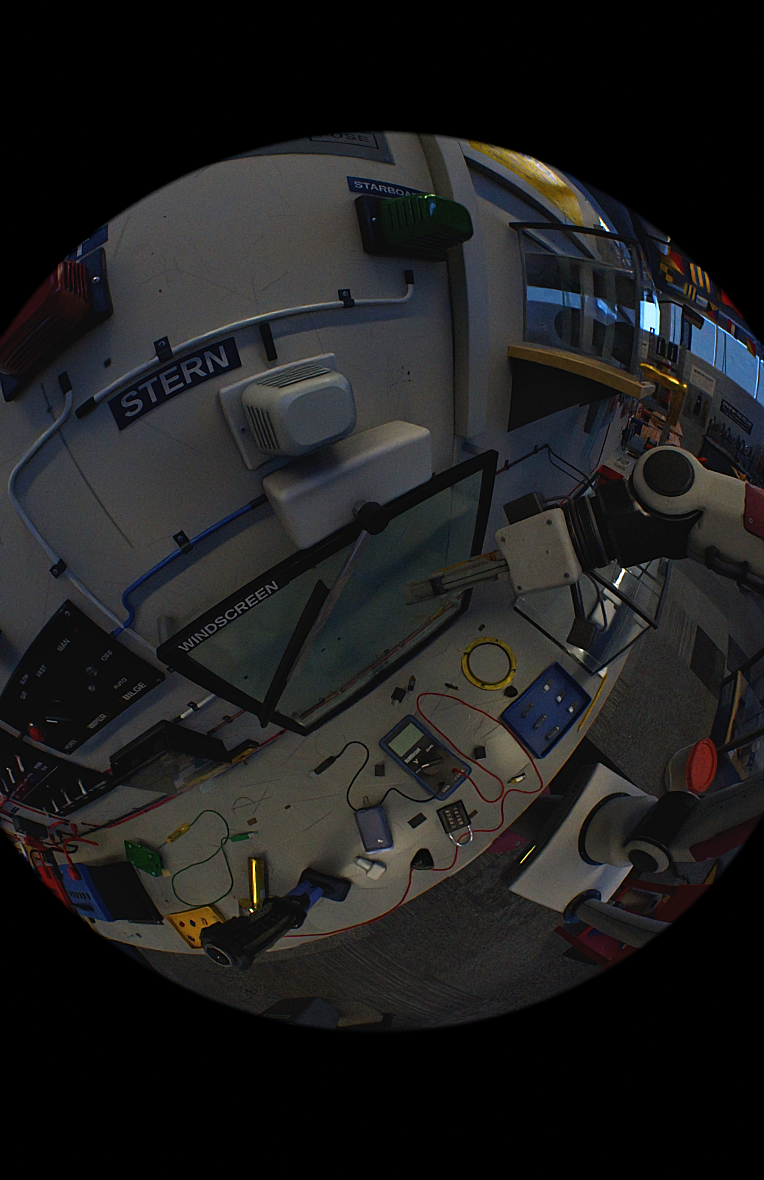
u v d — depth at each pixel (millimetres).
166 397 117
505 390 312
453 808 373
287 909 168
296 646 262
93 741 190
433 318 186
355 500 218
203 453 160
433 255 121
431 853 331
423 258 126
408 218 70
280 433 139
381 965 350
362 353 181
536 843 309
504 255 144
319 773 446
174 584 201
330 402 141
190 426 142
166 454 141
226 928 81
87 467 101
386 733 498
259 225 56
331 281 121
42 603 106
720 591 1248
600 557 170
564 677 501
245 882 283
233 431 156
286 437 141
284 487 179
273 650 269
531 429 417
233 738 401
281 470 198
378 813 361
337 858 337
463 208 56
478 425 293
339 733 507
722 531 74
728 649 918
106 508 127
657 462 114
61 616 120
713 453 2101
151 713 249
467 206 68
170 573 193
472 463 290
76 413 72
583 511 172
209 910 202
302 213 59
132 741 239
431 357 218
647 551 138
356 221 80
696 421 2126
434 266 140
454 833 352
